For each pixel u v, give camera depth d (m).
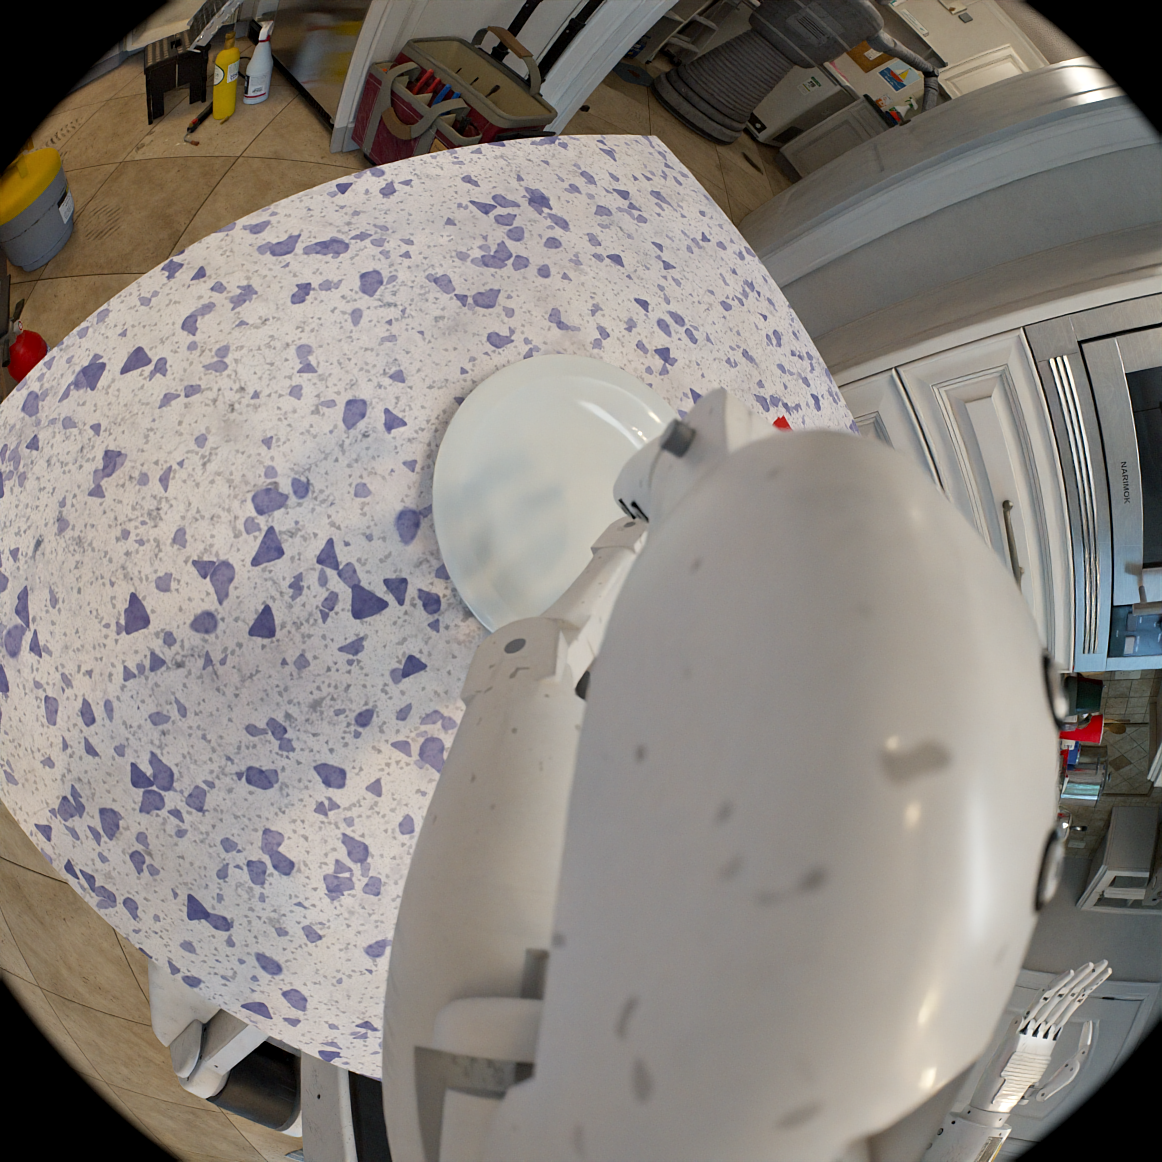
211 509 0.146
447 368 0.206
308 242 0.164
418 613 0.193
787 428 0.353
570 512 0.230
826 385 0.406
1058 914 1.067
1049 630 0.531
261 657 0.155
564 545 0.227
